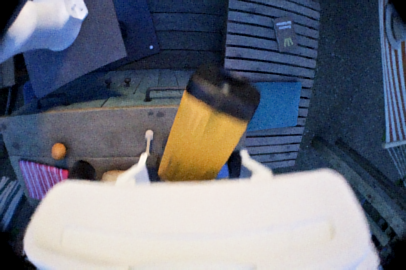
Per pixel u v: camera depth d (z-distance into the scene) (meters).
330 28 1.366
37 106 0.522
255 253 0.078
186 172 0.137
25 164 0.477
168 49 1.262
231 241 0.085
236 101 0.103
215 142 0.118
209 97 0.105
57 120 0.466
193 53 1.300
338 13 1.310
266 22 0.985
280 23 0.980
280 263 0.069
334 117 1.761
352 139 1.962
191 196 0.109
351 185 2.376
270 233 0.087
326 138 1.849
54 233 0.077
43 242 0.066
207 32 1.259
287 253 0.073
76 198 0.103
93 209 0.097
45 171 0.503
